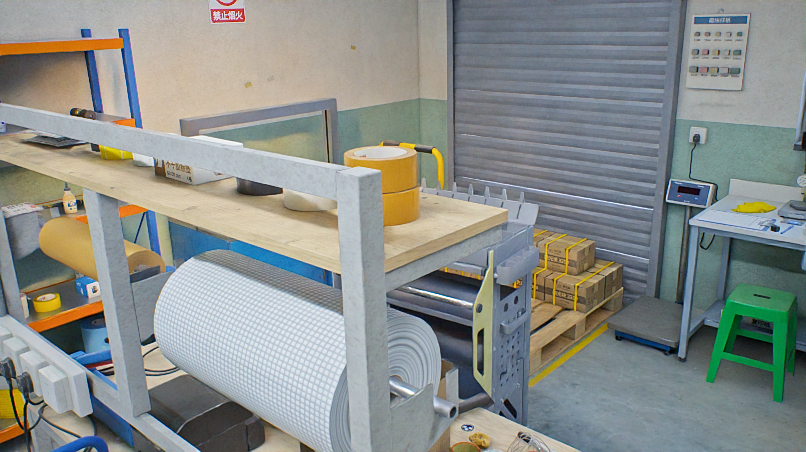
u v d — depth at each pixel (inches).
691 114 152.18
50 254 70.08
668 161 155.89
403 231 36.46
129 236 143.26
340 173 30.80
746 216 133.95
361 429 34.44
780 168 142.59
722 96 146.86
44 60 124.58
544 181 179.80
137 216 143.79
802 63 135.27
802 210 131.92
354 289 32.09
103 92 133.69
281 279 46.76
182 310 48.23
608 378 136.94
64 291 129.13
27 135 70.85
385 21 188.16
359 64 183.77
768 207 137.13
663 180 156.68
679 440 116.85
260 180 35.80
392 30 190.86
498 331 99.06
